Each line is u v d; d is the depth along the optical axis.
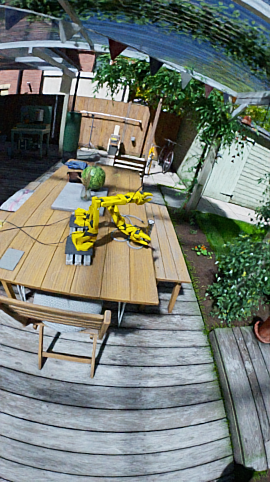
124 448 0.703
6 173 3.285
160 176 4.990
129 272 0.926
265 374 1.121
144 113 5.508
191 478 0.530
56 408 0.828
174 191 4.257
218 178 4.247
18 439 0.573
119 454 0.683
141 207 1.518
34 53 1.581
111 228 1.190
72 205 1.264
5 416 0.661
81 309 0.927
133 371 1.162
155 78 1.917
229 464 0.590
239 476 0.488
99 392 0.990
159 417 0.909
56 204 1.231
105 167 2.189
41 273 0.788
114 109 5.389
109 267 0.921
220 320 1.674
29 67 3.034
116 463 0.609
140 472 0.571
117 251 1.029
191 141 4.671
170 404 0.994
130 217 1.351
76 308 0.920
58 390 0.929
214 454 0.675
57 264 0.855
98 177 1.423
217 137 2.338
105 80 1.967
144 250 1.088
